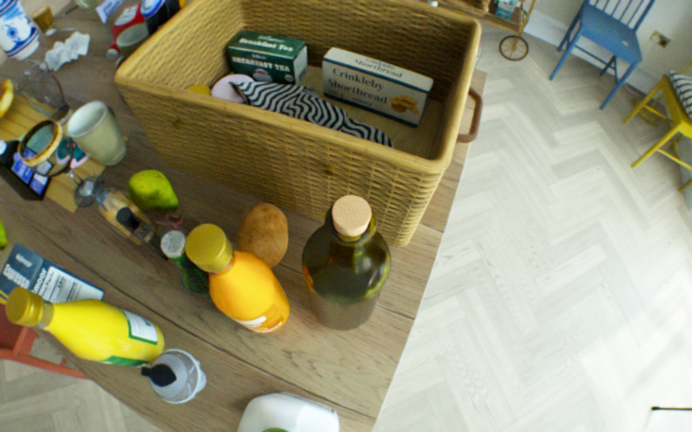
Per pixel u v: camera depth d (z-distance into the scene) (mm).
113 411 994
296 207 520
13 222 498
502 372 1149
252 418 274
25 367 1003
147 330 396
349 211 244
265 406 285
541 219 1432
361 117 604
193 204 536
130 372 417
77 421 954
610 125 1759
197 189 549
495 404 1099
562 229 1418
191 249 244
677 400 1080
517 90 1792
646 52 1716
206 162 493
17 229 493
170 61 467
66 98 640
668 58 1668
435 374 1141
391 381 442
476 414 1083
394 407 1088
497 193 1473
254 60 576
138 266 486
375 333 469
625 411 1074
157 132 461
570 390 1119
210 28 522
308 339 460
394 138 586
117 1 793
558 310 1257
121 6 818
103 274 475
